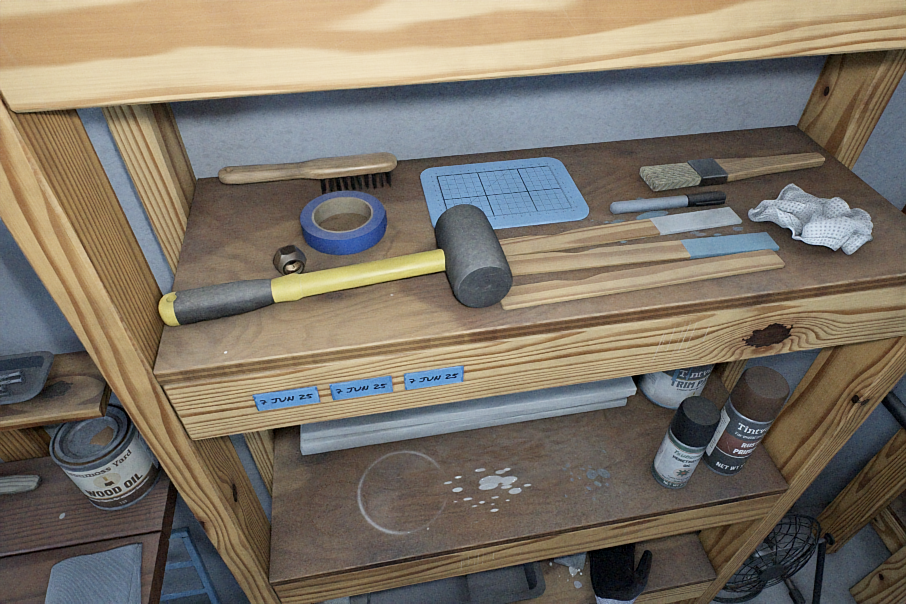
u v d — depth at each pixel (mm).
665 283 582
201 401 538
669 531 969
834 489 1812
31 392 741
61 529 874
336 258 610
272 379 535
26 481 912
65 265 413
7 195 370
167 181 618
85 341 463
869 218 630
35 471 941
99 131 659
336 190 700
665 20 372
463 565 909
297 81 356
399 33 347
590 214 669
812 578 1709
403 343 533
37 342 849
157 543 860
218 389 531
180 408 540
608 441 989
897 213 675
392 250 620
